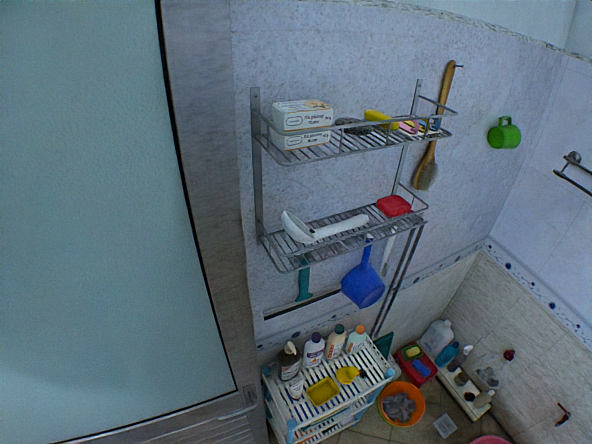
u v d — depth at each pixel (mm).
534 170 1115
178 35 264
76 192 320
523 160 1144
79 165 305
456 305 1747
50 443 618
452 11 565
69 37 227
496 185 1139
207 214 410
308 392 1070
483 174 1027
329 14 464
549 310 1155
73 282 386
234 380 767
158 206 385
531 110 943
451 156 862
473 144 882
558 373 1121
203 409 793
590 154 864
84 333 450
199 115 325
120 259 403
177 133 329
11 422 498
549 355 1168
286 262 805
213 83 310
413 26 541
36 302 373
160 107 313
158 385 642
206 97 316
